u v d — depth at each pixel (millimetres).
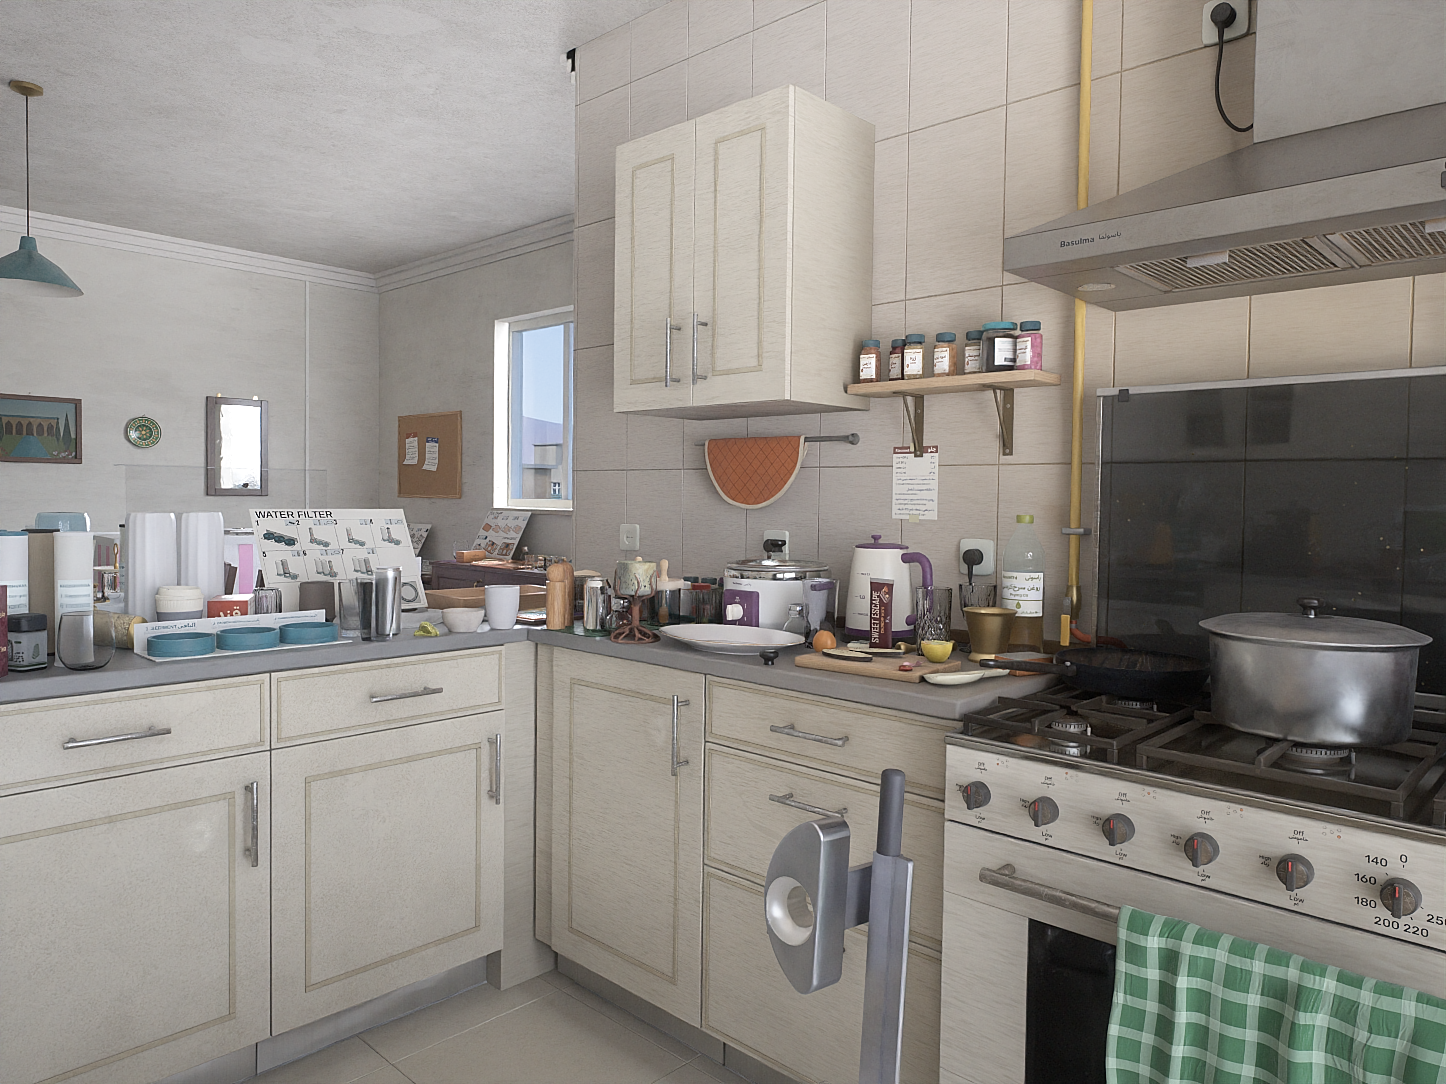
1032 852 1473
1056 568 2113
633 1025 2276
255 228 5488
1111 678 1672
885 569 2190
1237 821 1281
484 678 2346
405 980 2219
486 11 2987
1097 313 2044
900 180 2370
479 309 5864
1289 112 1573
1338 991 1146
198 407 5895
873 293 2428
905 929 1273
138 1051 1823
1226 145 1870
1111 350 2025
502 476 5827
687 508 2889
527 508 5527
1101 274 1684
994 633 1962
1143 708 1750
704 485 2840
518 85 3524
